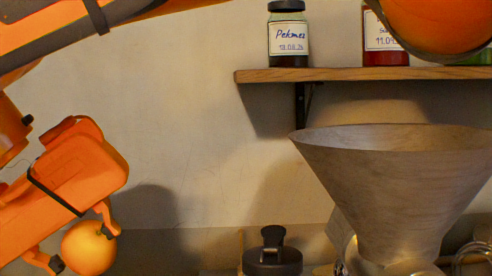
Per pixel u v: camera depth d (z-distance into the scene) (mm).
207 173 1047
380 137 583
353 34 1014
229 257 1072
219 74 1021
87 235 521
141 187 1050
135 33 1008
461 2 268
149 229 1062
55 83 1019
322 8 1006
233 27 1009
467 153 370
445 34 311
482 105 1036
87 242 517
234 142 1040
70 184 489
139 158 1042
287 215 1061
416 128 575
